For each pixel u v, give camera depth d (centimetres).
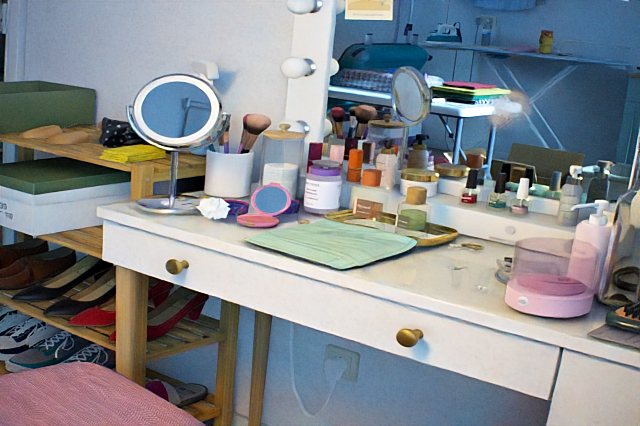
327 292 141.2
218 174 177.4
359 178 178.2
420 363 189.4
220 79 207.7
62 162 223.8
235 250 149.2
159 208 163.6
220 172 177.2
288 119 190.9
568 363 119.4
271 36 197.1
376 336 137.2
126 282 172.6
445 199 168.1
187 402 216.2
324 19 181.2
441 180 172.3
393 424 196.2
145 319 193.0
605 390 116.9
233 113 207.2
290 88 189.2
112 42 226.7
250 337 216.5
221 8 203.9
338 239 148.8
